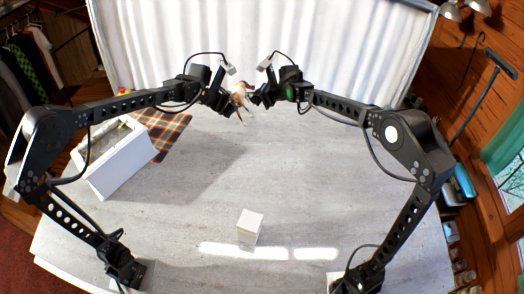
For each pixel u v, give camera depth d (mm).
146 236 673
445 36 1411
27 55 1011
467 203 1186
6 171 192
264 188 832
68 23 2230
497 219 830
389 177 881
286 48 1025
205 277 602
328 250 674
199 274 607
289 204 790
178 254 644
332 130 1061
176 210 750
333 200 805
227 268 628
